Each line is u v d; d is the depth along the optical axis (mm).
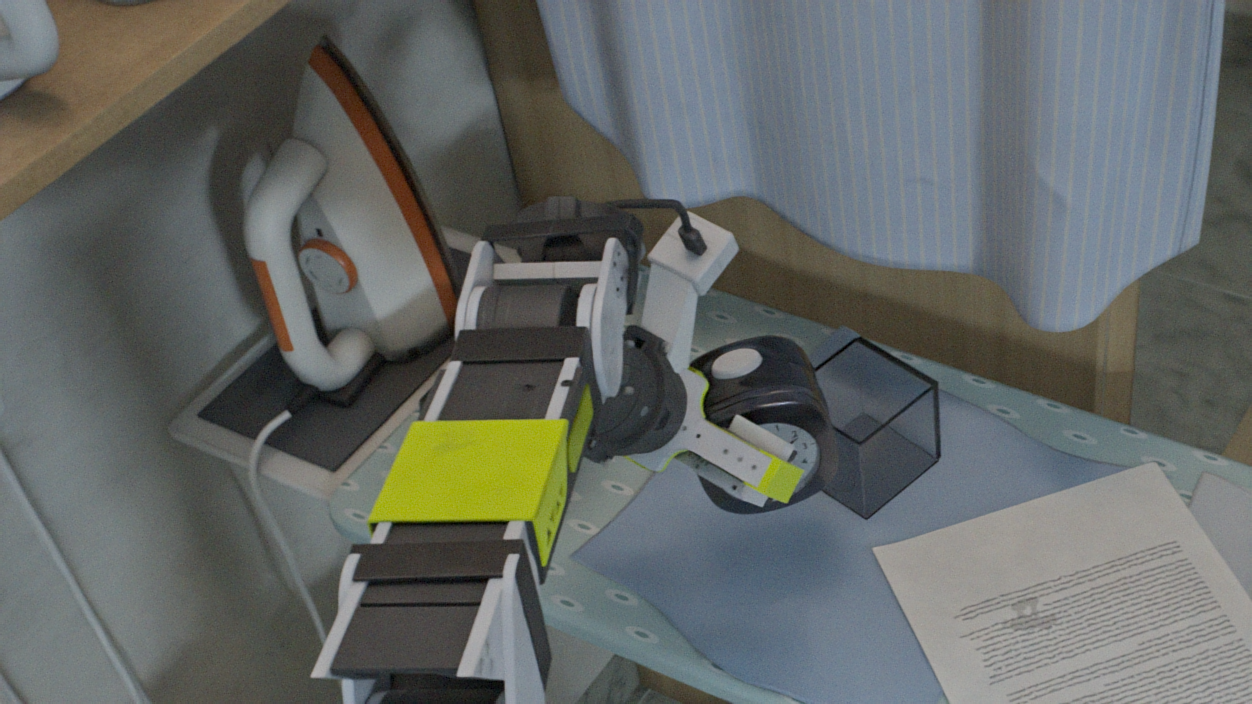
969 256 1202
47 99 1028
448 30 1559
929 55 1090
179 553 1484
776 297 1633
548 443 773
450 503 740
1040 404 1332
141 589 1459
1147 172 1081
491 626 679
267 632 1618
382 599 696
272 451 1365
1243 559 1221
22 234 1241
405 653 667
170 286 1377
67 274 1287
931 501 1273
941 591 1215
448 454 770
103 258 1310
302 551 1623
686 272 980
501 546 709
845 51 1100
